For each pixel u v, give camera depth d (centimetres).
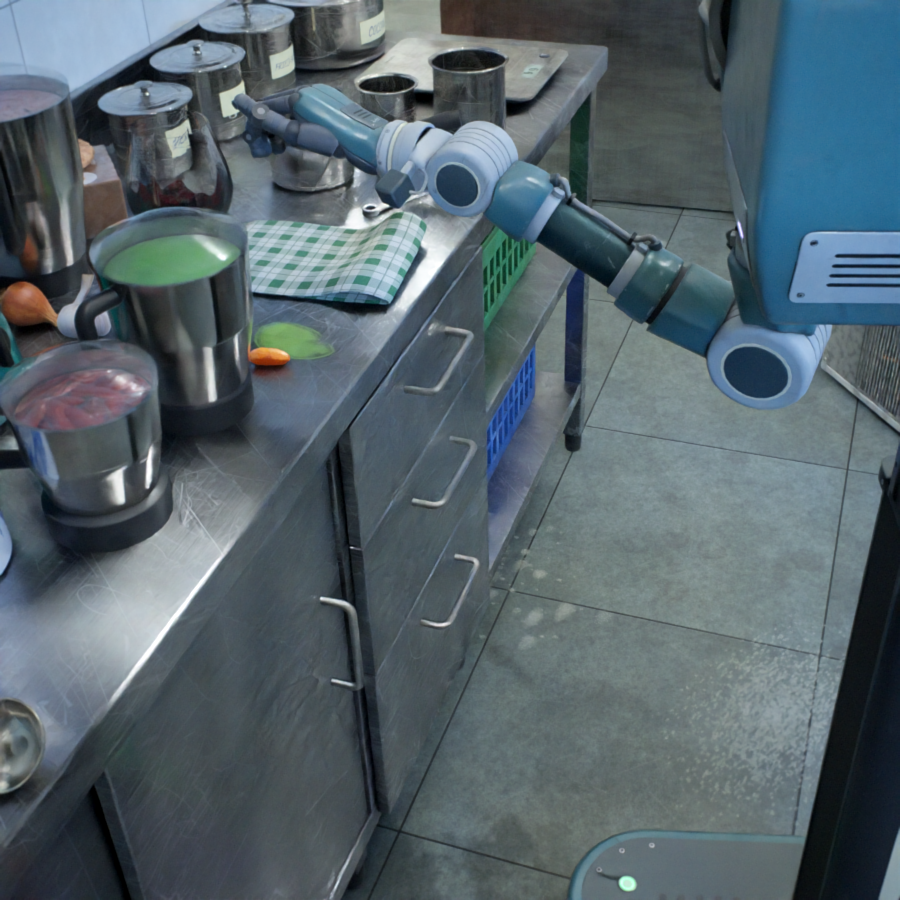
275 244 150.9
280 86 192.0
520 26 337.9
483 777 190.9
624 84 339.1
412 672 163.4
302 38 202.2
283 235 152.8
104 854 102.9
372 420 132.8
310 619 132.0
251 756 123.2
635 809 185.1
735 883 146.7
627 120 344.8
